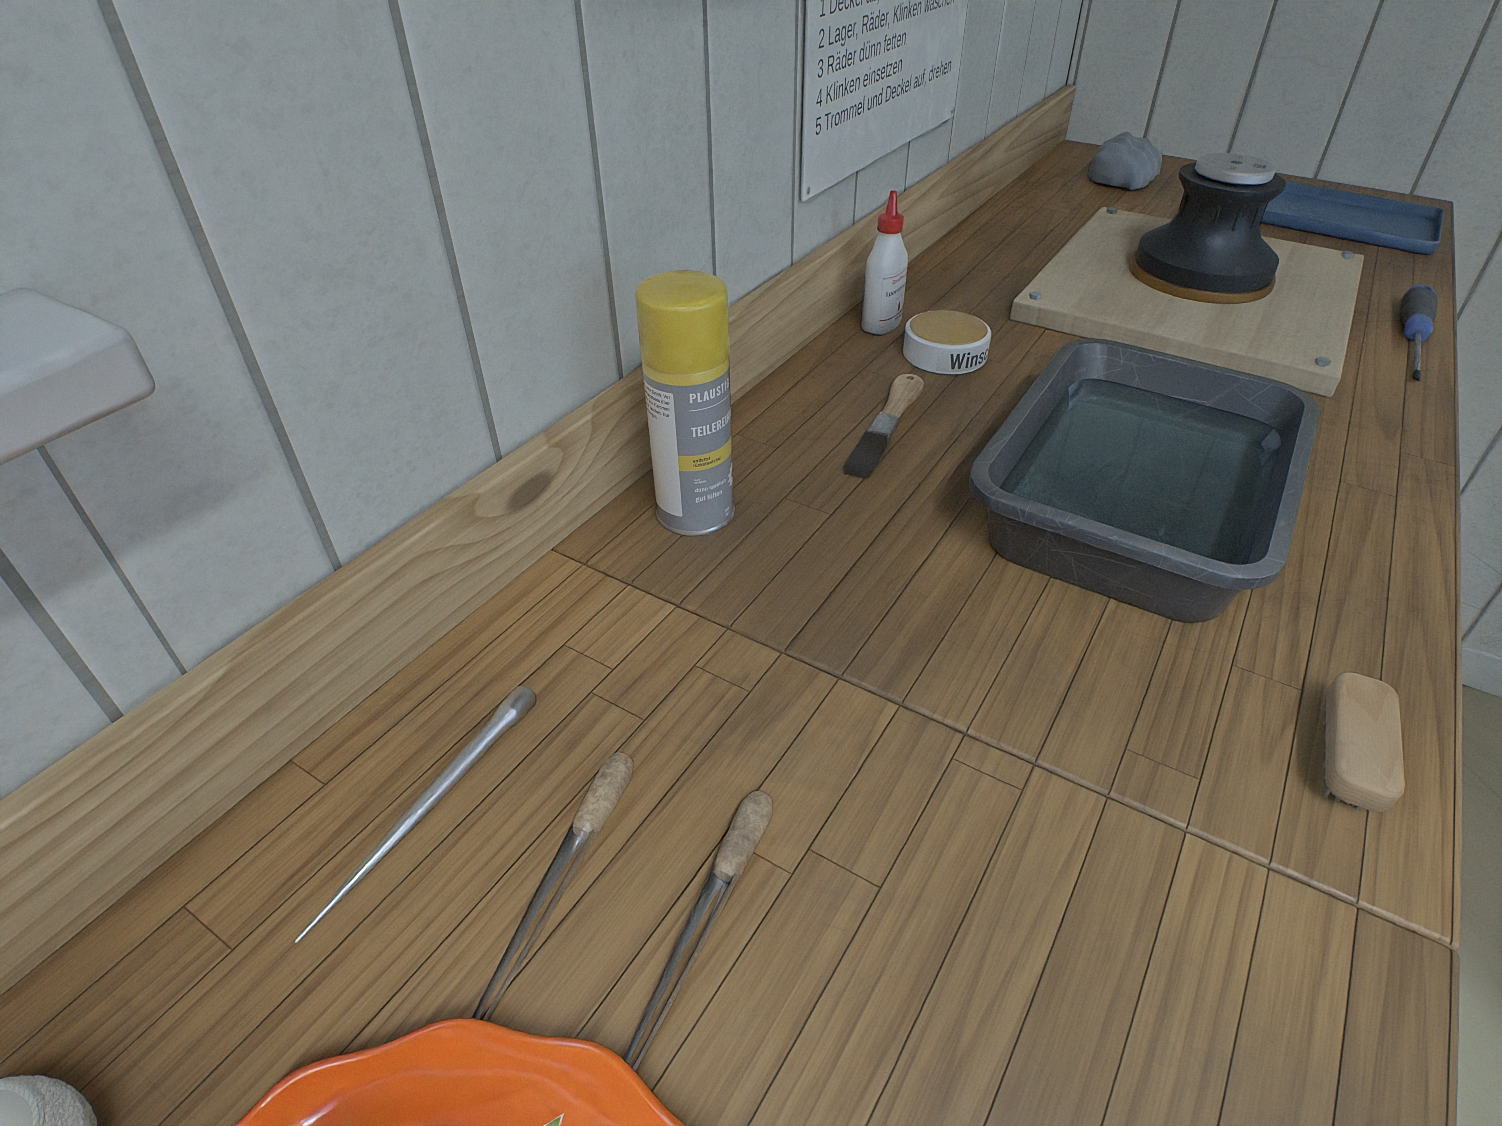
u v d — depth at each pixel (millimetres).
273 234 433
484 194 537
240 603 489
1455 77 1249
